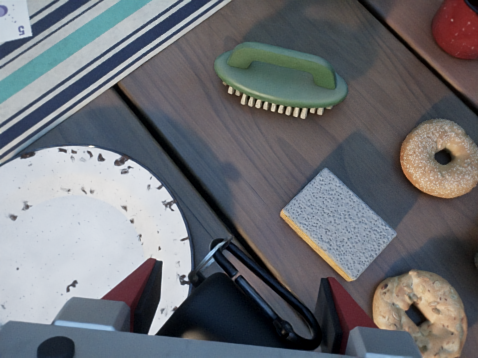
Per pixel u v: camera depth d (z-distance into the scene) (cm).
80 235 45.3
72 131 49.8
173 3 54.8
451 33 50.9
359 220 44.3
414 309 45.1
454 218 47.9
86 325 9.3
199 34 53.8
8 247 44.8
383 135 50.5
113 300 10.8
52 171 45.8
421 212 48.0
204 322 11.5
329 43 53.8
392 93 52.0
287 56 44.4
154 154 49.3
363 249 43.5
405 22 54.9
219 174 48.8
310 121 50.8
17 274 44.1
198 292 11.8
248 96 51.5
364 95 51.9
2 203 45.0
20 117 50.0
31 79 51.4
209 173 48.8
